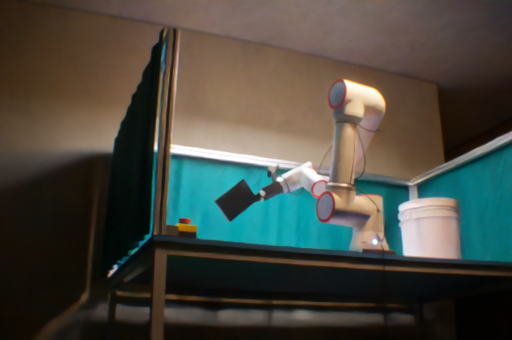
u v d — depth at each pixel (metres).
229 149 3.417
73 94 3.163
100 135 3.154
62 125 3.090
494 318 4.610
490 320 4.651
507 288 2.738
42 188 2.955
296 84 3.723
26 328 2.724
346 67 3.915
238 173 3.288
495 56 3.749
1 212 2.840
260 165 3.324
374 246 2.069
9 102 3.014
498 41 3.561
